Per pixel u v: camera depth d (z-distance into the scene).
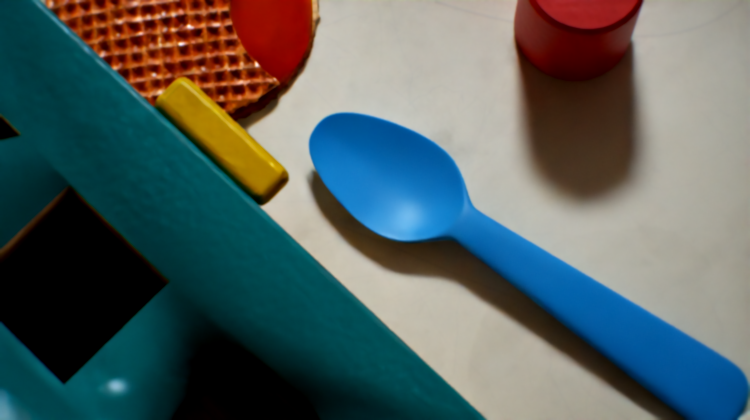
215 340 0.471
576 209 0.602
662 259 0.597
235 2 0.616
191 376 0.468
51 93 0.490
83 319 0.582
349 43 0.619
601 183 0.605
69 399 0.466
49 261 0.588
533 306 0.593
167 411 0.466
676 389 0.578
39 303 0.584
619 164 0.607
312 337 0.471
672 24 0.621
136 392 0.467
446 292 0.594
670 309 0.592
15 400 0.466
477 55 0.618
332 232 0.599
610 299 0.585
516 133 0.610
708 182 0.605
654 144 0.609
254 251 0.478
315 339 0.471
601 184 0.605
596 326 0.582
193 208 0.481
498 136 0.609
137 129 0.488
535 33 0.594
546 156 0.607
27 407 0.466
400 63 0.617
